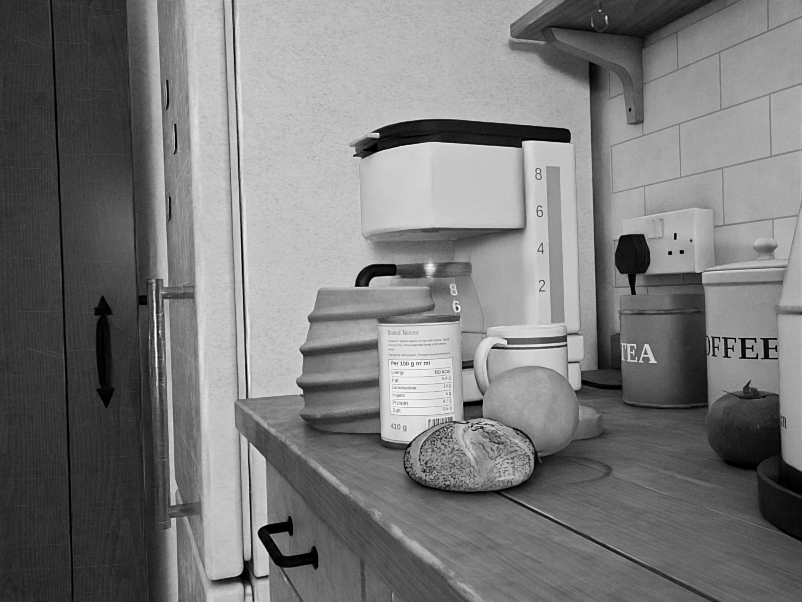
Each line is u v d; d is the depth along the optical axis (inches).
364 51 42.36
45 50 62.99
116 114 64.17
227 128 39.64
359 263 42.15
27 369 62.61
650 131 43.58
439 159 32.68
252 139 39.97
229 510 39.38
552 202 35.29
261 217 40.12
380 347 25.13
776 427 19.70
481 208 33.60
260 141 40.13
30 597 62.65
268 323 40.21
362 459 23.07
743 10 37.04
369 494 18.94
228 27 40.03
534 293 34.88
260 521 39.98
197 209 38.97
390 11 42.96
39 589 62.80
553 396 21.19
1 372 62.19
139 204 72.10
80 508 63.48
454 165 33.01
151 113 72.58
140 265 72.09
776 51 35.29
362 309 27.62
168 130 54.08
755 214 36.69
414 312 28.26
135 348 64.45
